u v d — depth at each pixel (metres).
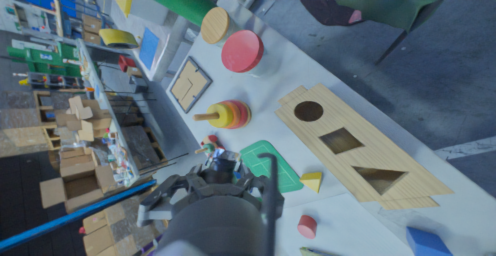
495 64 0.594
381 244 0.240
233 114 0.327
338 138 0.251
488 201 0.171
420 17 0.367
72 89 4.369
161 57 0.511
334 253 0.289
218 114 0.327
